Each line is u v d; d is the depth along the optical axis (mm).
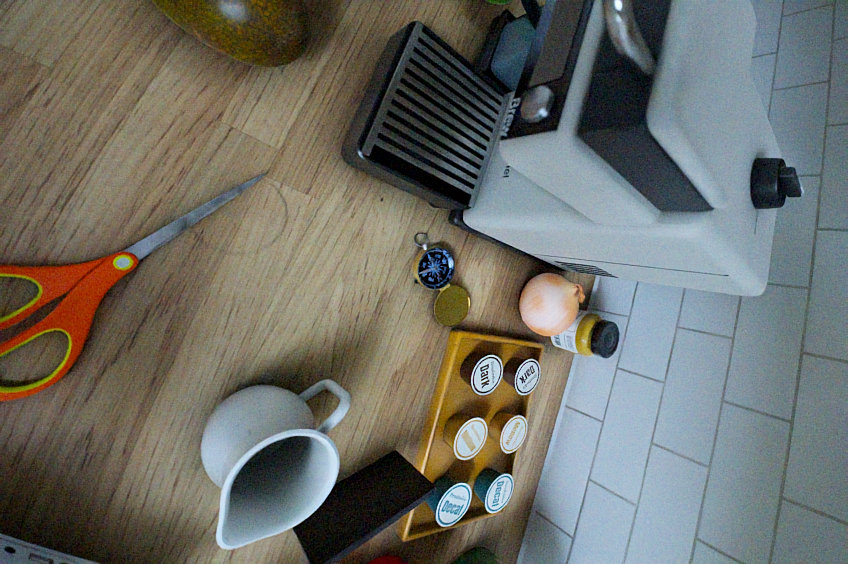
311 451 265
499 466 478
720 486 414
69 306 208
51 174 205
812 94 522
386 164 348
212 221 265
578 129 175
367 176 348
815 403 392
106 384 226
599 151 183
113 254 224
